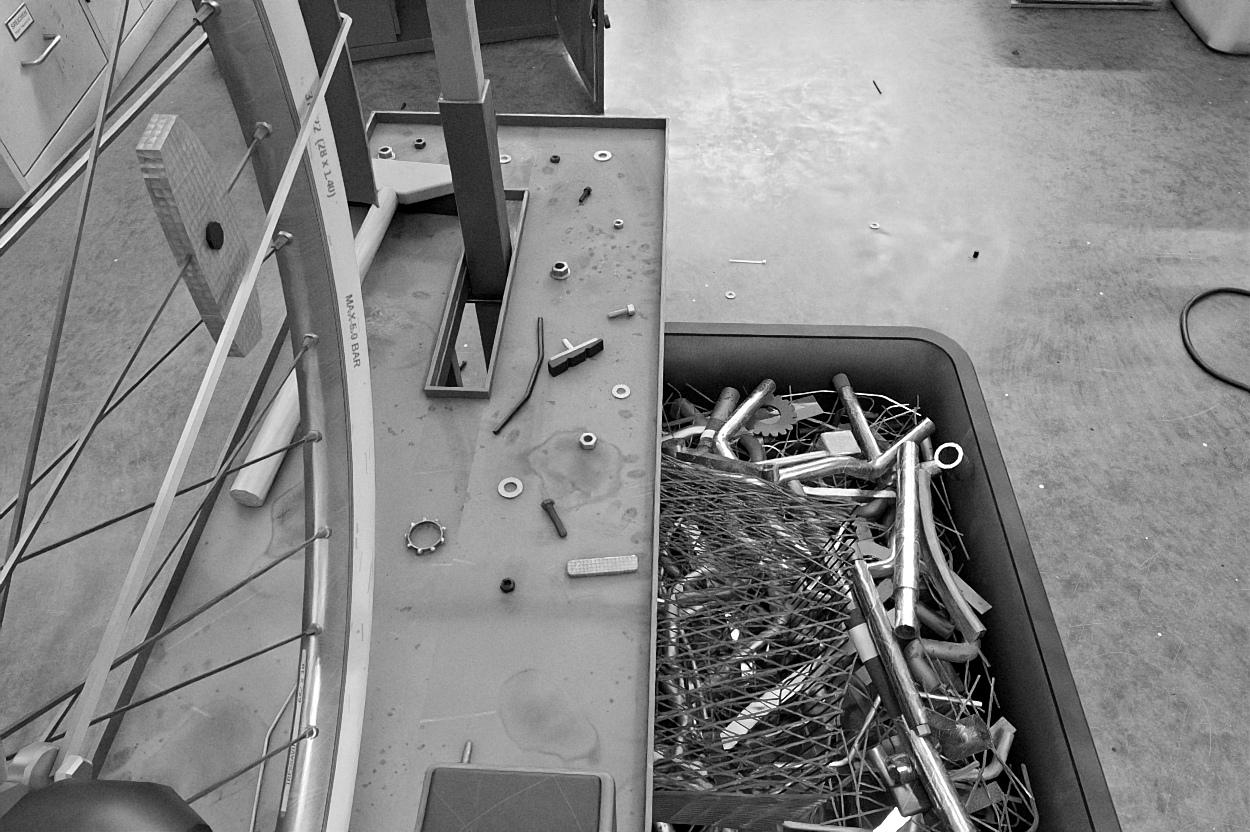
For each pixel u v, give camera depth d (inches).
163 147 10.67
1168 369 61.38
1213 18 89.81
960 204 74.06
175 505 54.48
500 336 31.82
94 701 7.14
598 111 83.91
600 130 41.20
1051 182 76.02
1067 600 49.71
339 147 17.48
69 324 65.27
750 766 33.64
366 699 23.24
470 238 33.38
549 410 29.83
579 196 37.81
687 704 35.95
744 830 34.83
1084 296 66.41
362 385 18.23
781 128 81.96
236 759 22.24
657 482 27.13
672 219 73.02
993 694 37.00
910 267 68.77
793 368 47.97
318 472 17.79
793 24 95.49
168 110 84.90
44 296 67.34
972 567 40.89
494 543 26.38
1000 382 60.70
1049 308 65.57
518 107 84.75
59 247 71.24
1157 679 46.62
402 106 84.66
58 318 8.71
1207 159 78.11
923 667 36.83
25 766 6.57
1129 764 43.74
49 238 72.01
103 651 7.39
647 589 25.32
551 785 5.08
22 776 6.54
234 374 61.78
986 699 38.41
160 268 69.41
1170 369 61.38
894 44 92.38
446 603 25.08
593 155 39.84
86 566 51.67
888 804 36.03
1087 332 63.86
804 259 69.51
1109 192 75.01
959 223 72.37
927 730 31.57
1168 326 64.21
